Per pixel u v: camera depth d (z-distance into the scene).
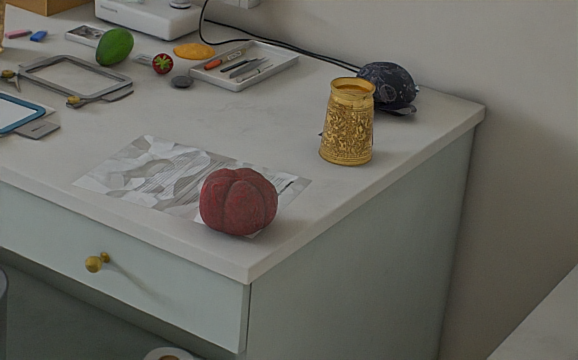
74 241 1.877
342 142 1.961
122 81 2.200
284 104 2.172
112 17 2.432
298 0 2.390
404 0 2.261
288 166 1.958
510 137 2.236
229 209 1.715
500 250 2.330
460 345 2.456
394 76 2.168
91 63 2.247
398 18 2.281
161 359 2.506
